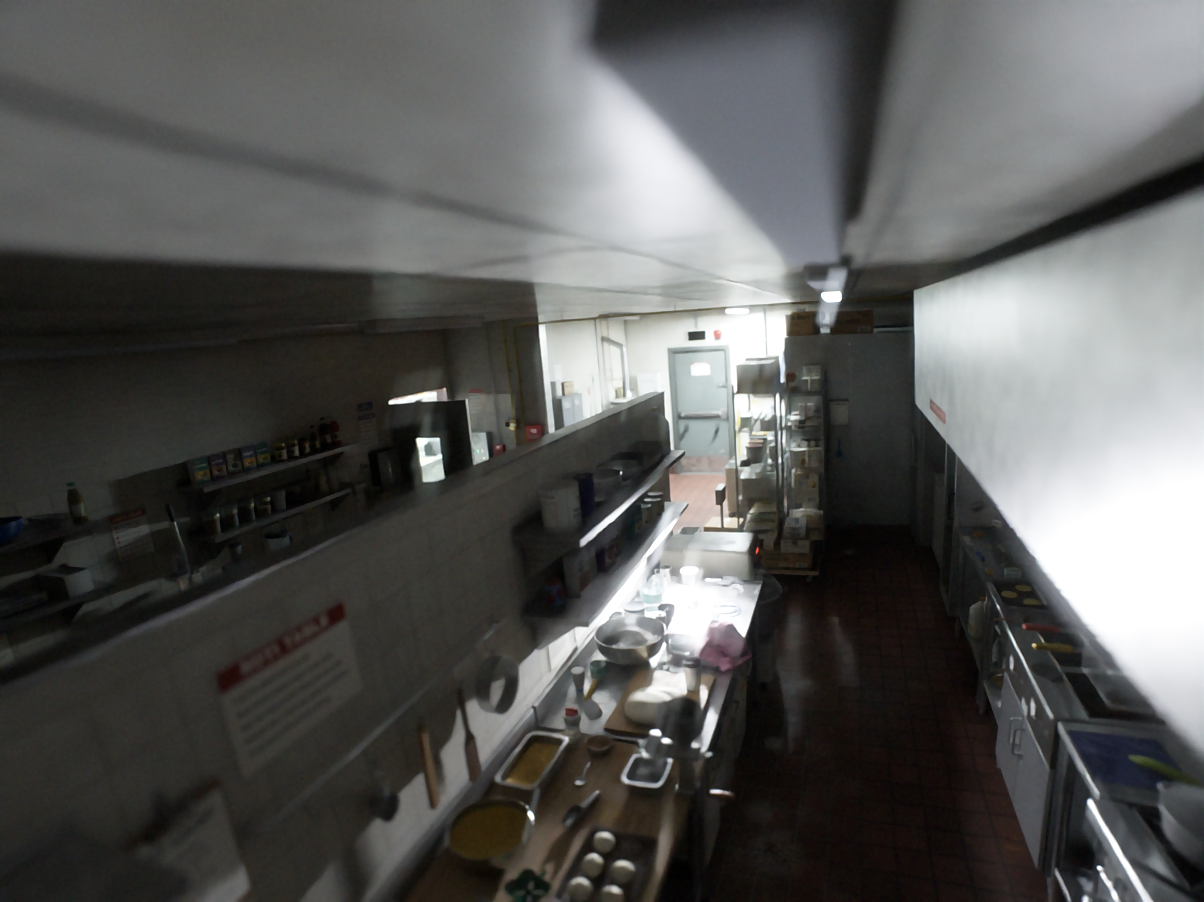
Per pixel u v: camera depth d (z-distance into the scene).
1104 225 1.446
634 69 0.255
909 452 7.144
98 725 1.047
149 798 1.125
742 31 0.227
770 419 6.503
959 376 2.146
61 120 0.406
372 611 1.752
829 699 4.105
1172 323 0.723
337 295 1.935
